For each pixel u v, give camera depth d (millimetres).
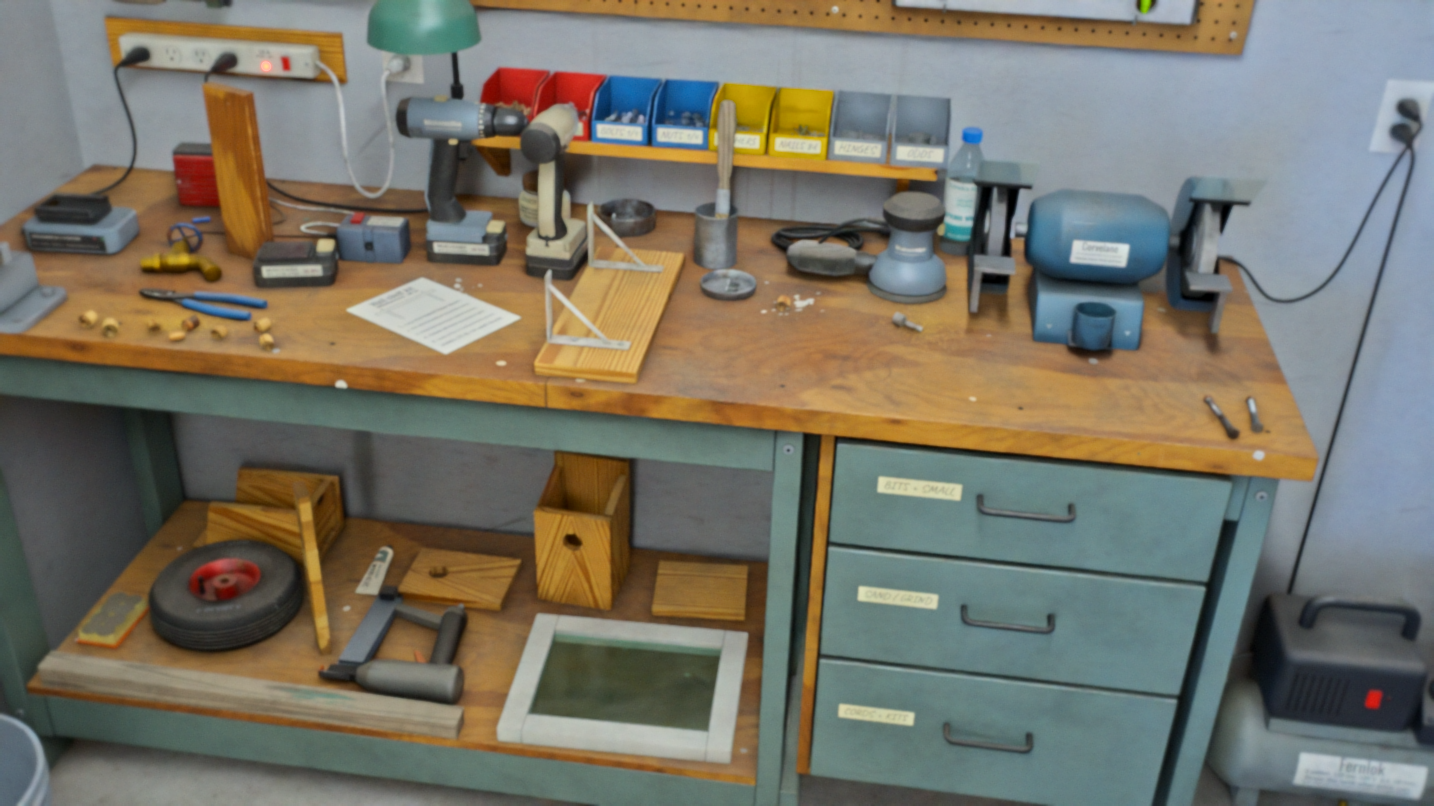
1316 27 2126
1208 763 2431
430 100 2112
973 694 2049
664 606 2575
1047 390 1904
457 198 2446
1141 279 2015
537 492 2764
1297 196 2257
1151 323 2091
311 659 2447
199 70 2413
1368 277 2305
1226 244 2313
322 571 2665
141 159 2528
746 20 2220
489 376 1897
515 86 2339
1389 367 2377
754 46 2265
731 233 2198
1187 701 2056
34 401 2470
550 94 2296
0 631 2308
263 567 2544
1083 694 2020
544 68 2334
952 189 2237
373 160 2462
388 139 2438
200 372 1957
